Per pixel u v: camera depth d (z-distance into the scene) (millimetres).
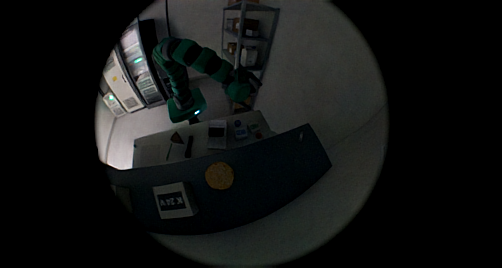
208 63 261
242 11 581
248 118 882
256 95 1658
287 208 167
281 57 936
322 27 383
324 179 201
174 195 140
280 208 183
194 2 938
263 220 154
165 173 195
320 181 208
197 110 836
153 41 1078
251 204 187
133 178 151
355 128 398
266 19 870
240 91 272
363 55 212
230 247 76
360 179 74
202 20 1365
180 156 617
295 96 925
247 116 894
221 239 104
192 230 125
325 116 643
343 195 81
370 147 115
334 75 479
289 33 697
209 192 193
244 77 272
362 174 79
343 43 308
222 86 2289
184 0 805
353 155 179
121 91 1076
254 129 773
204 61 251
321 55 516
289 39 734
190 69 2249
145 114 1705
